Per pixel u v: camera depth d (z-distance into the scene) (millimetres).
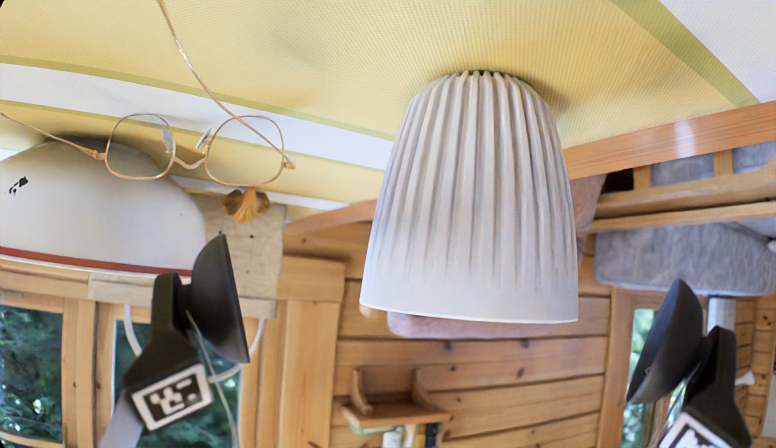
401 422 1076
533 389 1473
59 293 843
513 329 1047
